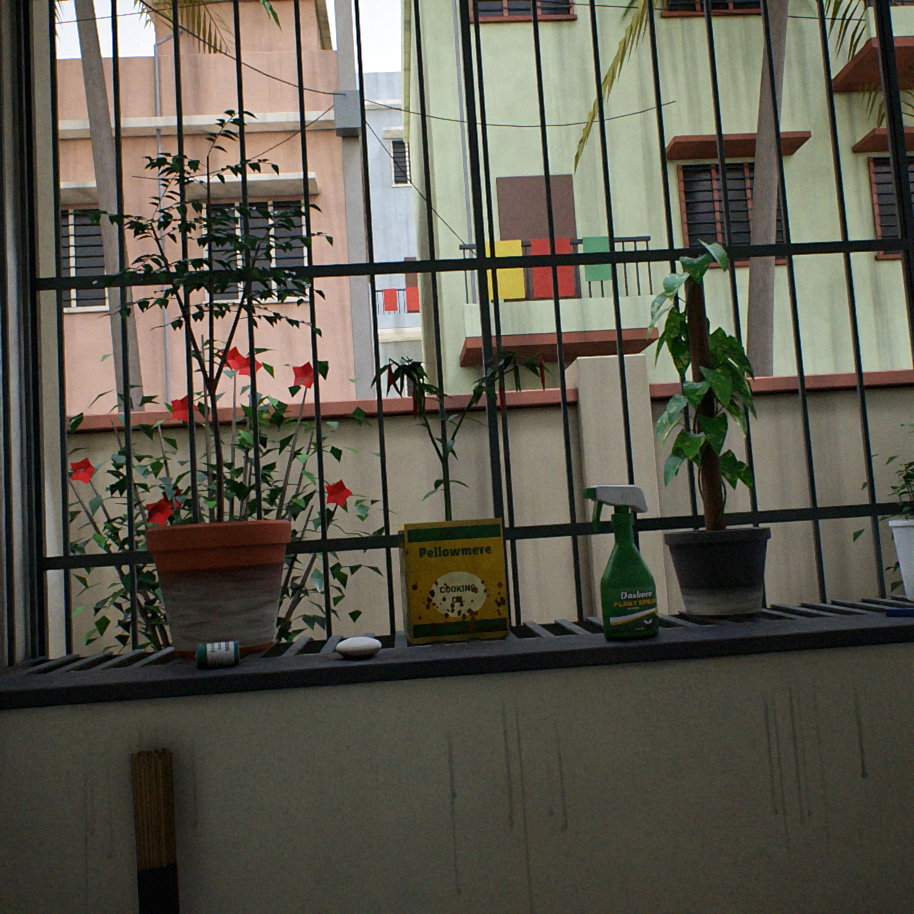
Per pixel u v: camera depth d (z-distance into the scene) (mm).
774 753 1230
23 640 1528
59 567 1580
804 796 1227
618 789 1214
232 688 1186
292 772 1192
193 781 1184
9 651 1450
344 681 1195
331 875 1183
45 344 1703
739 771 1225
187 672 1229
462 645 1326
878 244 1719
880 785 1234
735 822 1218
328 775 1194
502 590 1418
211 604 1373
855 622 1299
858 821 1228
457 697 1213
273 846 1182
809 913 1213
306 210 1665
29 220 1633
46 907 1160
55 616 1673
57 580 1693
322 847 1185
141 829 1118
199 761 1187
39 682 1225
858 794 1231
